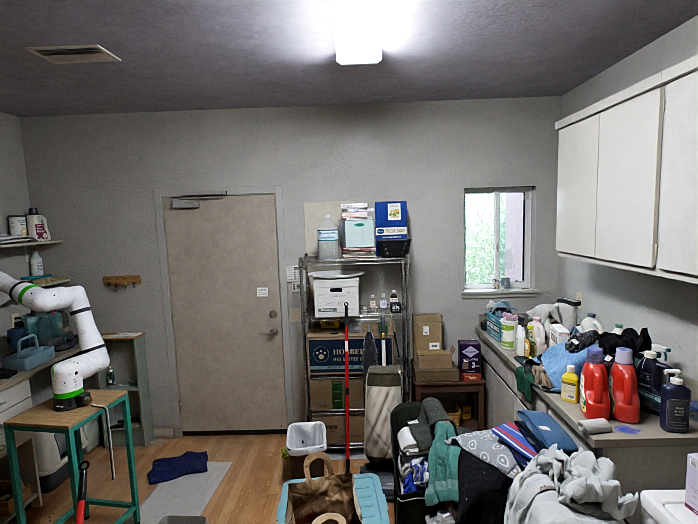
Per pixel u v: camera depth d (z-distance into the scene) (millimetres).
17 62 2177
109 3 1626
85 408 2217
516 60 2389
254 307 3401
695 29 1908
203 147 3259
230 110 3223
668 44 2074
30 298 2187
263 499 2712
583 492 1328
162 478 2940
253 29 1889
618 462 1694
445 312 3374
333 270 3256
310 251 3321
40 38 1909
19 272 3214
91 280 3399
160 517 2572
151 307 3416
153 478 2933
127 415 2428
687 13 1874
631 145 1882
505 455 1882
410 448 2313
